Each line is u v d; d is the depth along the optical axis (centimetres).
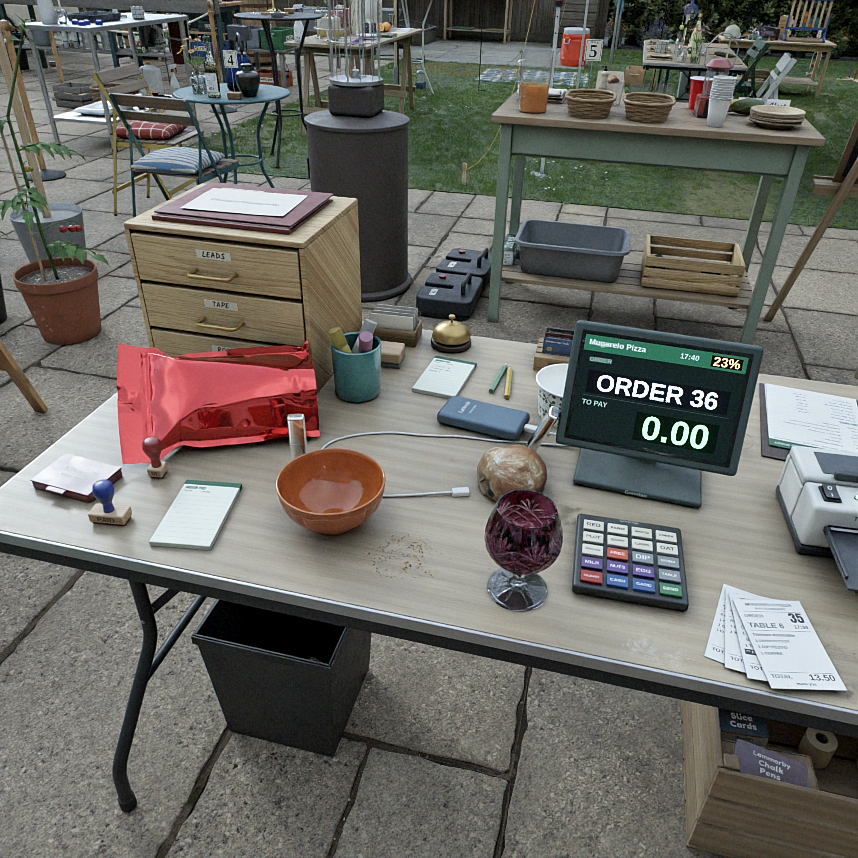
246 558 91.1
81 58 1039.2
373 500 90.6
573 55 1079.7
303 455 98.2
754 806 124.7
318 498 99.0
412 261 388.9
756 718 151.0
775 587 89.0
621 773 147.6
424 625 83.4
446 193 500.8
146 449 101.0
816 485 93.1
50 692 160.4
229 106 753.6
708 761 128.7
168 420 106.9
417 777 145.9
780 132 261.5
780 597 87.7
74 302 289.2
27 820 136.9
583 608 85.4
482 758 149.7
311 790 143.1
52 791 141.7
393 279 344.3
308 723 143.0
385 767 147.5
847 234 445.4
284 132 652.6
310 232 113.5
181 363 109.8
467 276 332.2
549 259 316.1
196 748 150.0
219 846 133.8
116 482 103.3
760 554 93.9
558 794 143.6
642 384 99.6
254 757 148.7
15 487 101.8
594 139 276.8
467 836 136.4
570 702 161.3
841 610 86.1
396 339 140.6
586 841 136.1
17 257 380.2
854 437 116.8
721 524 98.7
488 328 321.5
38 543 93.2
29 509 98.0
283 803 140.8
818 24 859.1
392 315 138.8
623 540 92.6
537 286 363.7
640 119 270.0
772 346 313.3
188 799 141.1
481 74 989.2
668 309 343.8
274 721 145.9
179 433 107.5
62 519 96.4
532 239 343.6
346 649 140.2
